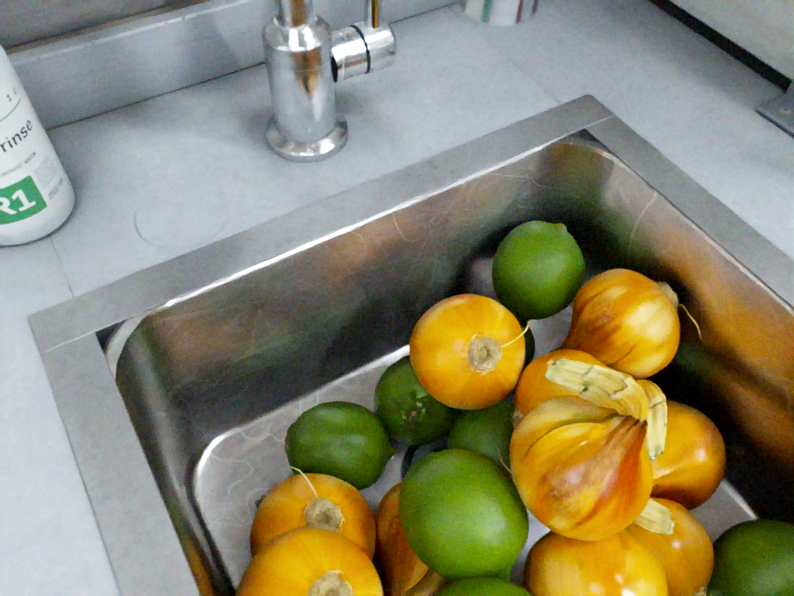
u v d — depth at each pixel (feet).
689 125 1.505
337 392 1.669
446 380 1.295
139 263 1.235
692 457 1.356
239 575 1.407
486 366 1.278
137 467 0.997
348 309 1.500
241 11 1.483
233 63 1.563
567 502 1.022
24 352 1.117
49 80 1.372
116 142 1.430
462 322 1.298
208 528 1.460
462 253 1.589
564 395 1.152
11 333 1.139
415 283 1.573
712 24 1.658
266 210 1.322
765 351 1.296
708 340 1.418
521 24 1.734
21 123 1.115
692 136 1.483
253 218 1.309
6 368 1.098
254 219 1.307
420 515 1.097
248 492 1.513
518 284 1.490
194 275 1.215
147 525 0.947
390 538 1.269
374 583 1.051
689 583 1.228
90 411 1.050
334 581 0.992
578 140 1.467
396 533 1.261
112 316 1.158
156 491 0.976
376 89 1.560
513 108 1.529
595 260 1.643
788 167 1.429
